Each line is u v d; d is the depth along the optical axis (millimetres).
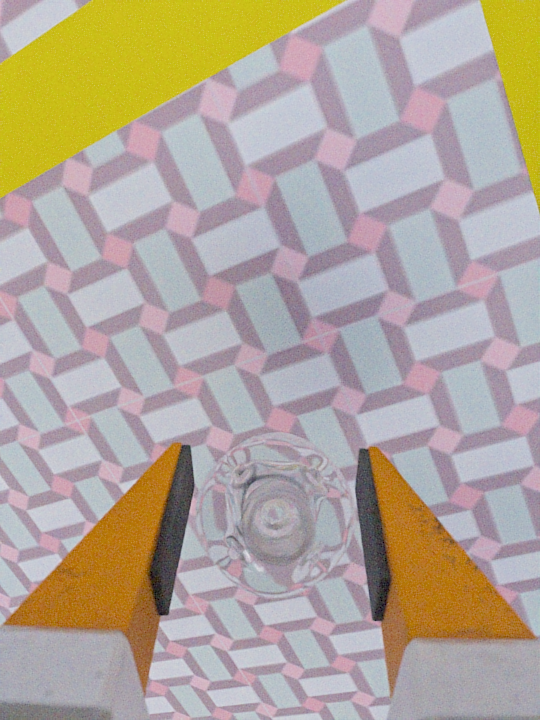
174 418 185
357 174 142
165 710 261
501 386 160
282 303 161
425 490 180
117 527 92
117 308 171
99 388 185
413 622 76
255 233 153
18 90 147
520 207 138
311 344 165
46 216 162
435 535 91
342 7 126
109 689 66
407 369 163
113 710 66
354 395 170
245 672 237
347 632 215
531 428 164
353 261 152
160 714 263
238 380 175
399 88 132
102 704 64
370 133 137
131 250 162
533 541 182
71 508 212
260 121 140
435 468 176
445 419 168
